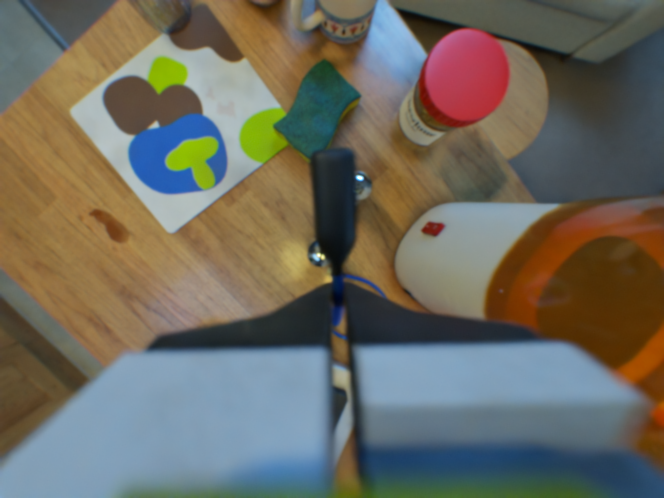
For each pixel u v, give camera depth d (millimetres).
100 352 353
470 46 216
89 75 314
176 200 332
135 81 314
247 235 343
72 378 1253
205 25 311
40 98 314
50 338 1289
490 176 348
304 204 342
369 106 331
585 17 922
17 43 1135
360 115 332
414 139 300
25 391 1038
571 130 1280
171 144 324
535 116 618
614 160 1306
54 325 1282
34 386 1076
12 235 331
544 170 1297
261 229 343
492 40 217
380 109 332
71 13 1132
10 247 332
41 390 1083
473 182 348
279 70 322
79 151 323
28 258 335
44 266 337
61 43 1140
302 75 324
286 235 345
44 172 324
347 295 80
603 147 1296
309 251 265
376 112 332
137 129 321
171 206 333
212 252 344
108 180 328
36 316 1274
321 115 306
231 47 315
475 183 348
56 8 1127
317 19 295
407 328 51
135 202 333
